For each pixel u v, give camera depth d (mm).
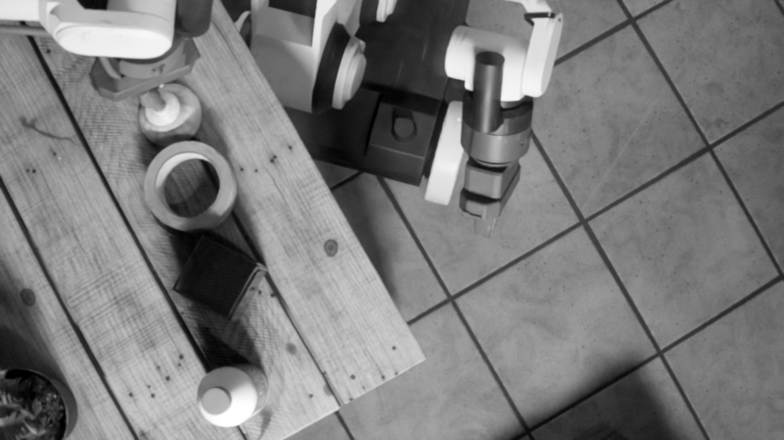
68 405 1288
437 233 2204
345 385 1368
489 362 2185
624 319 2187
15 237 1386
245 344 1373
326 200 1386
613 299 2191
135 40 1007
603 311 2189
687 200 2205
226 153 1393
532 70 1289
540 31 1285
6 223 1387
